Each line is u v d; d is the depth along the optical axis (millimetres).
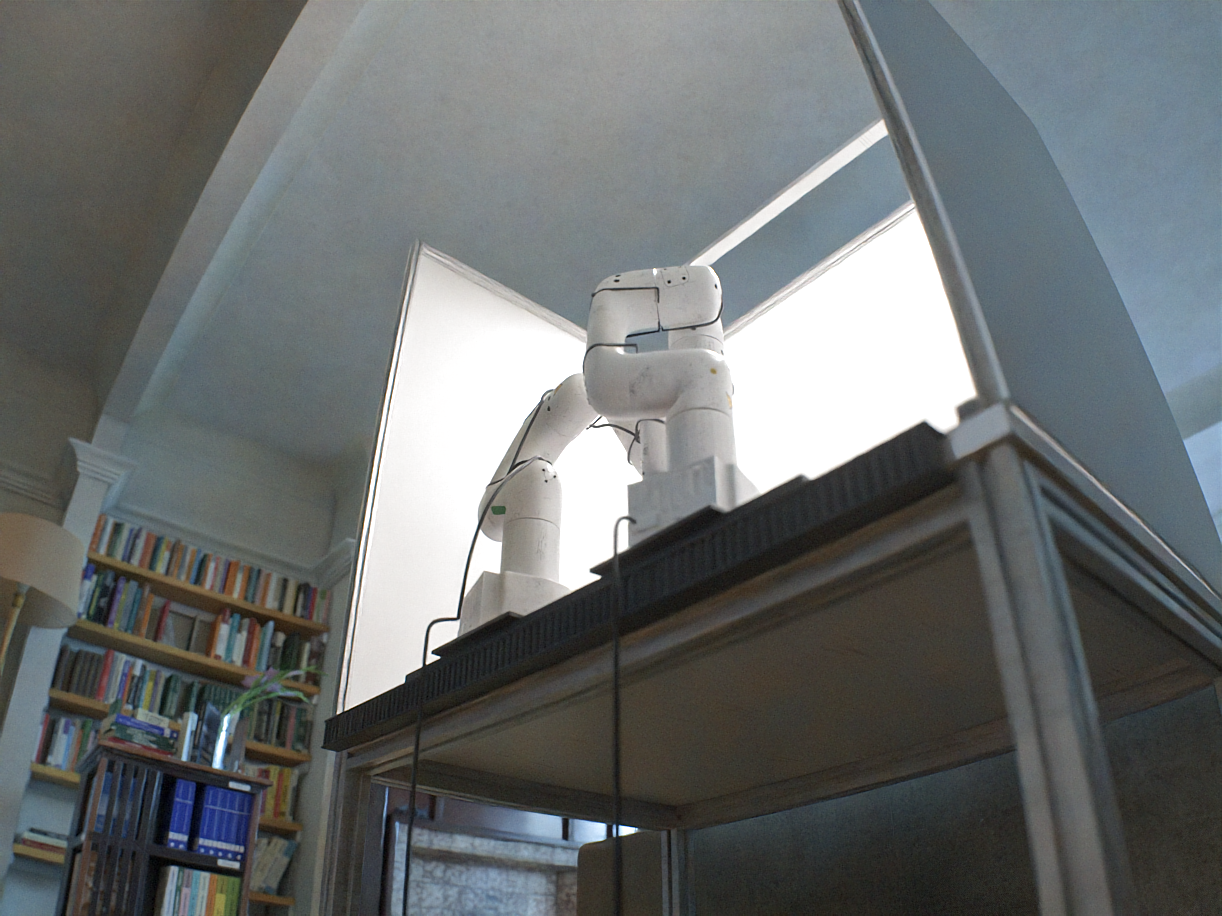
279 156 2612
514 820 3594
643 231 2947
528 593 1104
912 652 960
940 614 872
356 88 2448
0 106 2374
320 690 3563
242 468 3995
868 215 2873
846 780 1369
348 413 3791
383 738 1181
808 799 1411
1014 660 544
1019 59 2335
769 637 910
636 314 1188
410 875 3303
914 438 630
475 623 1086
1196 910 963
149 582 3333
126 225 2842
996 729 1203
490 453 1798
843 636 913
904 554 659
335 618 3712
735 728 1189
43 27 2166
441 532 1627
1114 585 746
